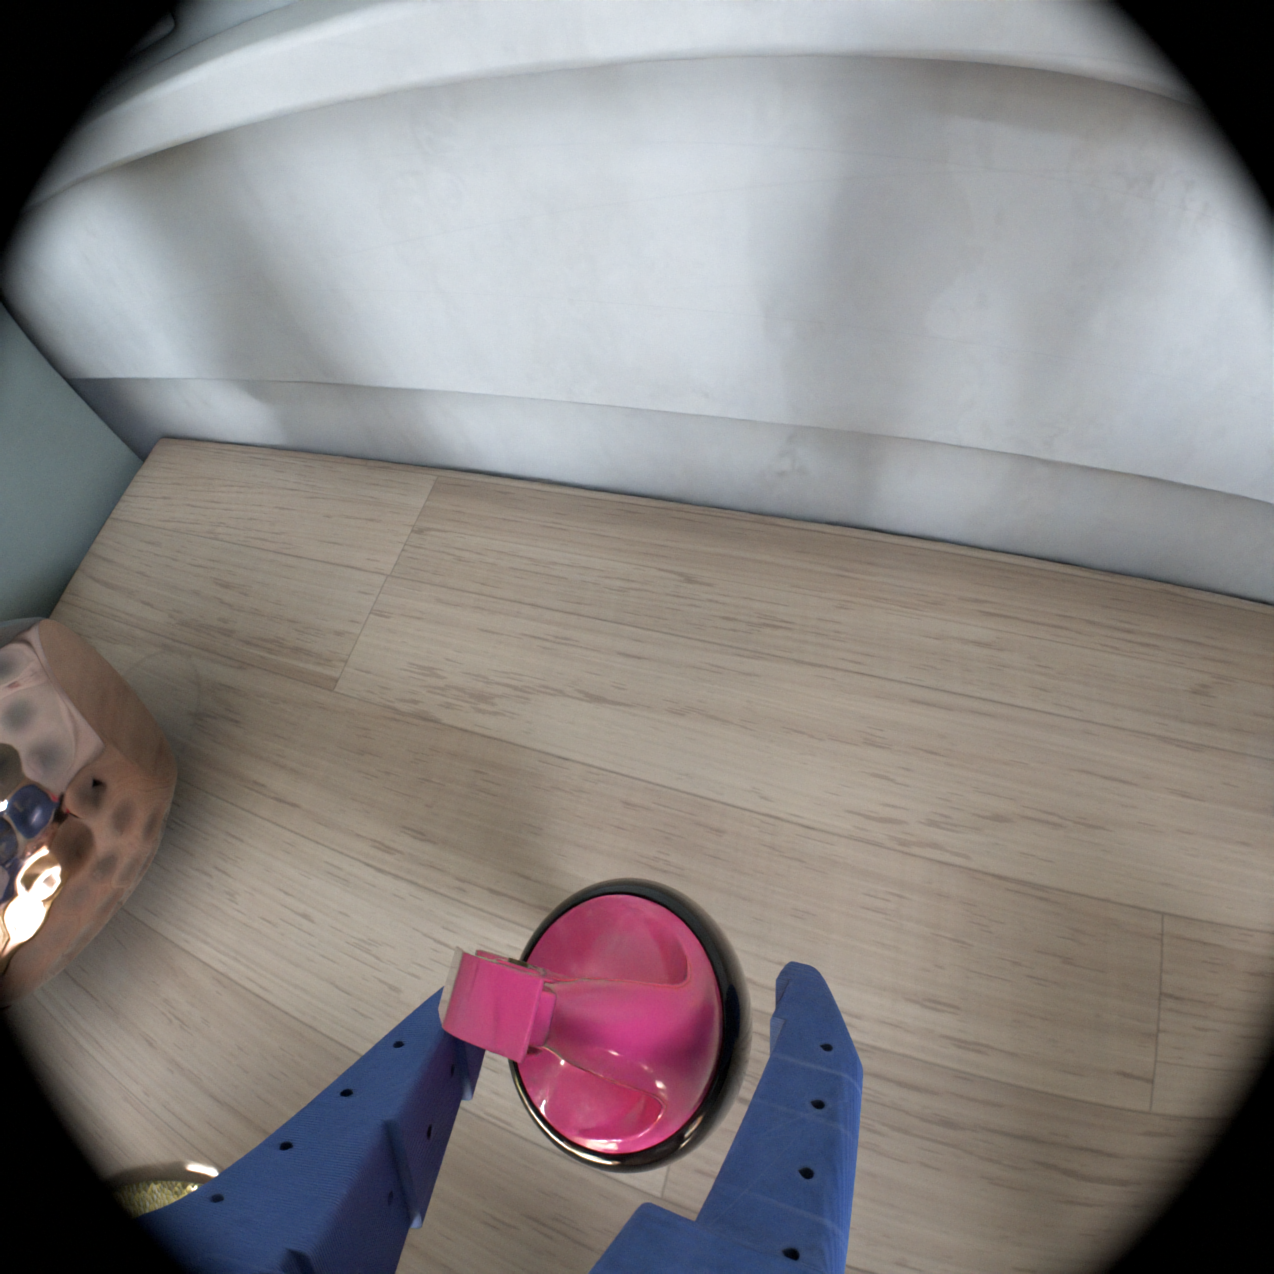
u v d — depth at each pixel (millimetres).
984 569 201
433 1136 82
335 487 272
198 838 209
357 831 200
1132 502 171
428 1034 88
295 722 223
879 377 156
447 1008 65
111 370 262
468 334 187
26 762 146
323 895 193
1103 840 161
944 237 123
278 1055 173
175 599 262
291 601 248
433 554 245
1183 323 118
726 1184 63
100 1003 188
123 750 173
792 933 166
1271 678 168
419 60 109
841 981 159
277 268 185
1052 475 174
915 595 202
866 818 175
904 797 176
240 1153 162
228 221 174
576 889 181
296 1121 72
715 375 172
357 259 174
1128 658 180
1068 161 103
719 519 228
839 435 189
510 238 156
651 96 119
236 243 181
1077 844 162
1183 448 141
